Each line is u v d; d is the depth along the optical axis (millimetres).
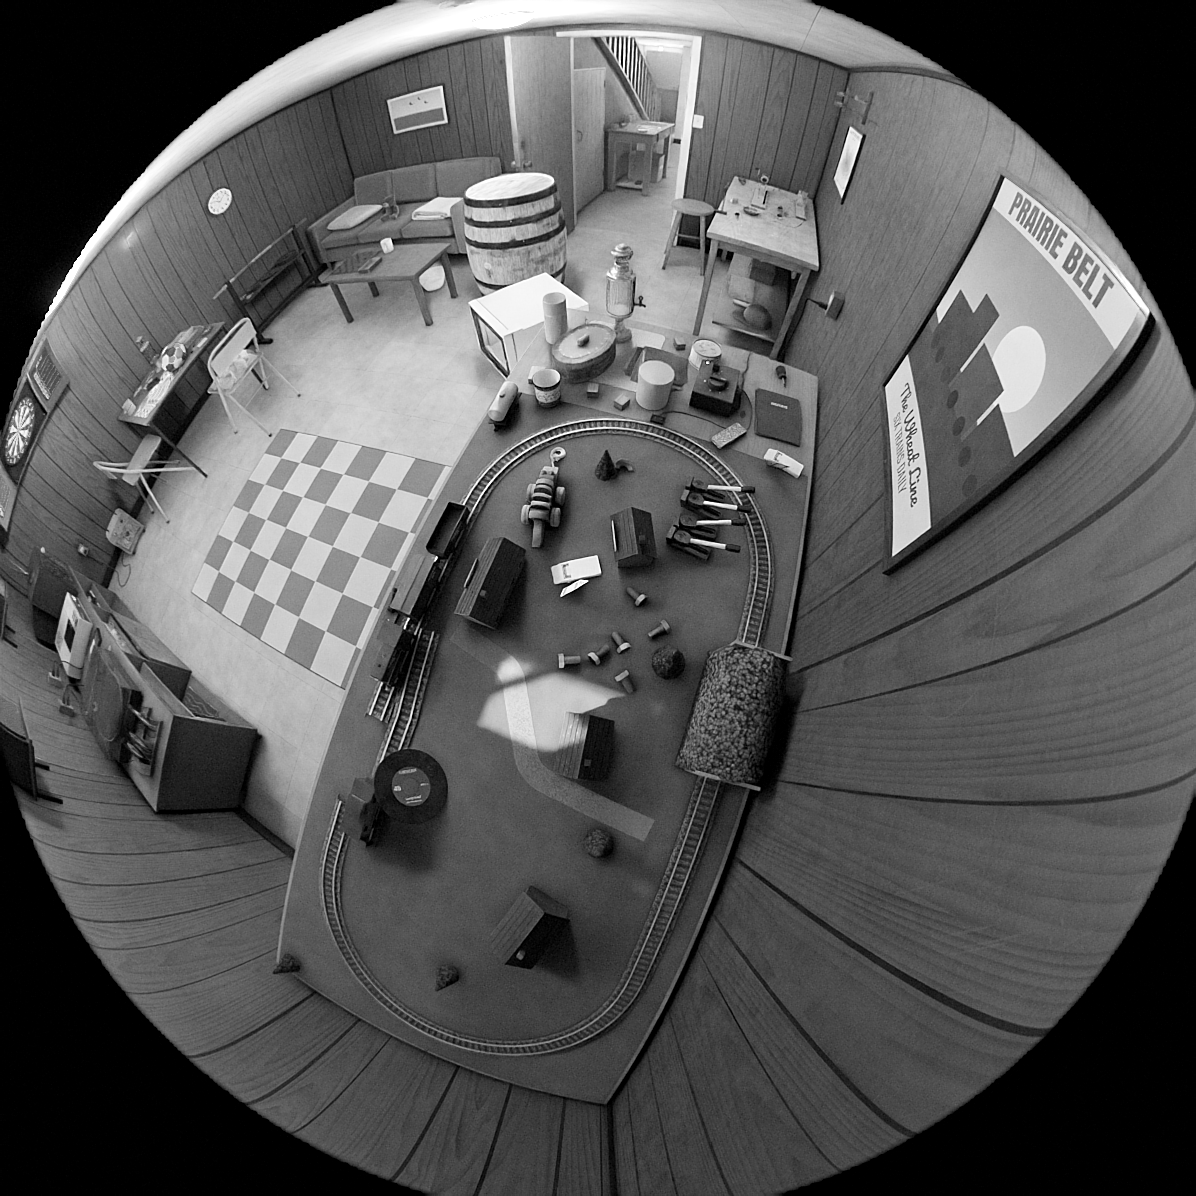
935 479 542
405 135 2052
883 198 797
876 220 876
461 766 926
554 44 1093
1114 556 186
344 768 908
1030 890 170
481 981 741
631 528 1029
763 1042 375
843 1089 181
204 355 2159
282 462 2116
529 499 1118
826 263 1546
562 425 1224
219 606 1810
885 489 702
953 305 486
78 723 820
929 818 359
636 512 1048
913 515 596
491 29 815
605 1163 320
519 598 1061
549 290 2031
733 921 712
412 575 963
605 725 894
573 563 1079
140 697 1039
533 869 851
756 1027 418
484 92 1667
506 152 2283
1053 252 184
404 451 2123
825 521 1047
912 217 617
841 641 771
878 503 753
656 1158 270
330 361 2418
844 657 737
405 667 993
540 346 1365
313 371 2392
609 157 2961
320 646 1762
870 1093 144
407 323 2519
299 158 1723
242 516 1996
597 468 1136
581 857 863
